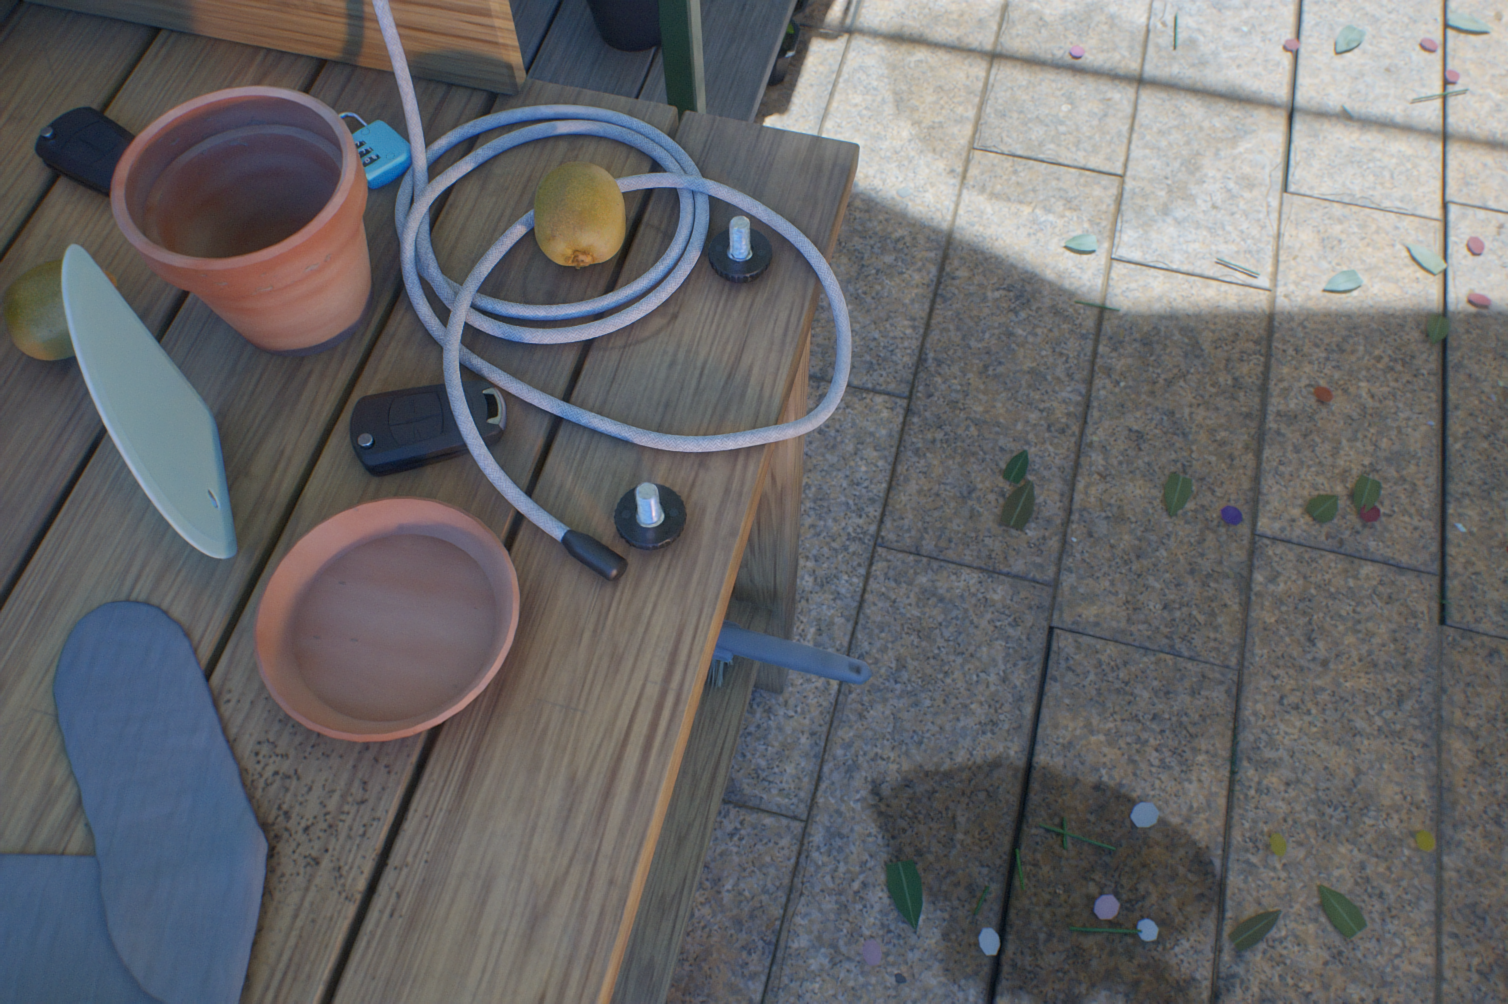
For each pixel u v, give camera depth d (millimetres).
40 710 536
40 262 652
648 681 540
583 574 565
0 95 710
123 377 487
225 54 723
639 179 660
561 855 506
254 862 496
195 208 597
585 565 567
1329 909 1251
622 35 1201
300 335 602
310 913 496
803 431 601
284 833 511
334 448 597
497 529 576
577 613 556
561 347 624
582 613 556
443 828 511
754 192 671
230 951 482
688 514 579
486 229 660
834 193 670
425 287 643
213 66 719
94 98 708
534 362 620
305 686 532
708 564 567
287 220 633
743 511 579
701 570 565
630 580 563
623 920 494
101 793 515
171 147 579
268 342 607
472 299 628
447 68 696
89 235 660
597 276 645
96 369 459
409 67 703
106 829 508
